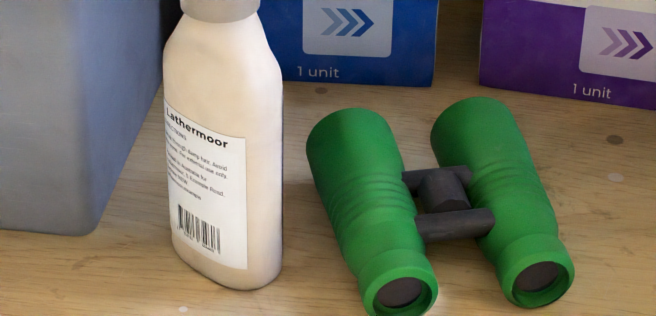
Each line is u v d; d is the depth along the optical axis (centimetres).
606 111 100.2
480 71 101.6
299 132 97.4
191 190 81.7
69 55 80.3
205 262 84.0
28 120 83.0
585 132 98.0
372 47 100.3
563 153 96.0
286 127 97.9
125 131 92.8
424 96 101.2
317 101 100.5
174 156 81.6
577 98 101.0
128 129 93.5
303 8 98.8
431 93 101.6
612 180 93.6
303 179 93.1
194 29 75.6
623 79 99.3
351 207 83.7
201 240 83.2
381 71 101.4
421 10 98.4
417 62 100.8
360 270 81.9
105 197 89.5
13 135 83.8
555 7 97.3
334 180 85.9
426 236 82.9
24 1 78.3
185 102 78.5
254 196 79.9
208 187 80.5
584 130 98.2
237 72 75.8
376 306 81.3
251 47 75.9
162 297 83.6
